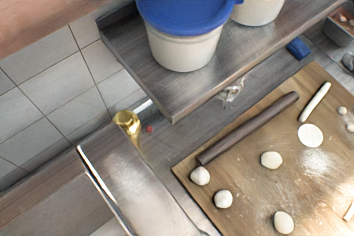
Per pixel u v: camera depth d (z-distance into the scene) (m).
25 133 0.748
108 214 0.595
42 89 0.668
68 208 0.509
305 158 1.009
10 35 0.172
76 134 0.919
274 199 0.949
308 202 0.946
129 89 0.923
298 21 0.659
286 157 1.009
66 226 0.533
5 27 0.166
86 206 0.536
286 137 1.041
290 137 1.041
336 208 0.939
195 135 1.071
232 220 0.919
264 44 0.629
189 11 0.485
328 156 1.014
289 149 1.022
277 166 0.983
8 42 0.174
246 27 0.648
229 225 0.912
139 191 0.550
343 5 1.260
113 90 0.867
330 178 0.980
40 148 0.845
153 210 0.536
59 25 0.187
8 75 0.575
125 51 0.614
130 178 0.560
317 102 1.080
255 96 1.146
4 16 0.160
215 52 0.617
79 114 0.845
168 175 1.006
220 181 0.971
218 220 0.918
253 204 0.941
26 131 0.745
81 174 0.481
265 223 0.916
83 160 0.583
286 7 0.677
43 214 0.479
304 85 1.137
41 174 0.560
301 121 1.061
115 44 0.621
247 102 1.134
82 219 0.551
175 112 0.555
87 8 0.194
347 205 0.944
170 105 0.562
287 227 0.879
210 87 0.580
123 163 0.572
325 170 0.993
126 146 0.587
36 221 0.478
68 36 0.601
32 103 0.681
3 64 0.548
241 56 0.614
